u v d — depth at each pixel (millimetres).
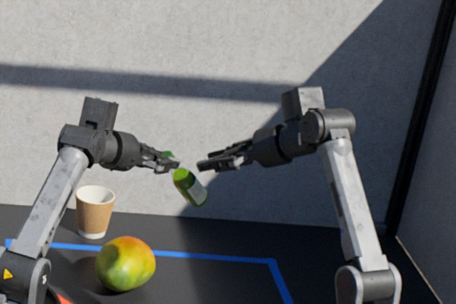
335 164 1565
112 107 1688
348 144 1574
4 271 1473
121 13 2321
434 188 2319
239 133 2447
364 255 1509
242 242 2442
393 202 2489
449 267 2211
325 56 2354
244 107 2416
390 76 2371
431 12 2300
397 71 2365
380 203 2521
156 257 2344
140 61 2372
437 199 2298
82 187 2427
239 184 2508
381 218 2539
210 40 2344
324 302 2208
